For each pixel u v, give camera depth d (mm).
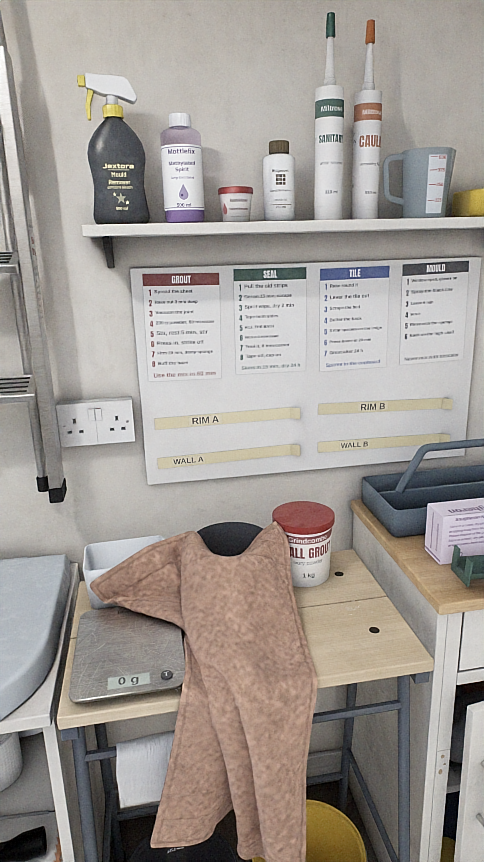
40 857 1005
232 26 1052
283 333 1214
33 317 1025
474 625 1002
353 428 1306
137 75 1047
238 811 911
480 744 1011
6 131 943
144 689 847
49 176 1066
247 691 851
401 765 1033
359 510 1299
